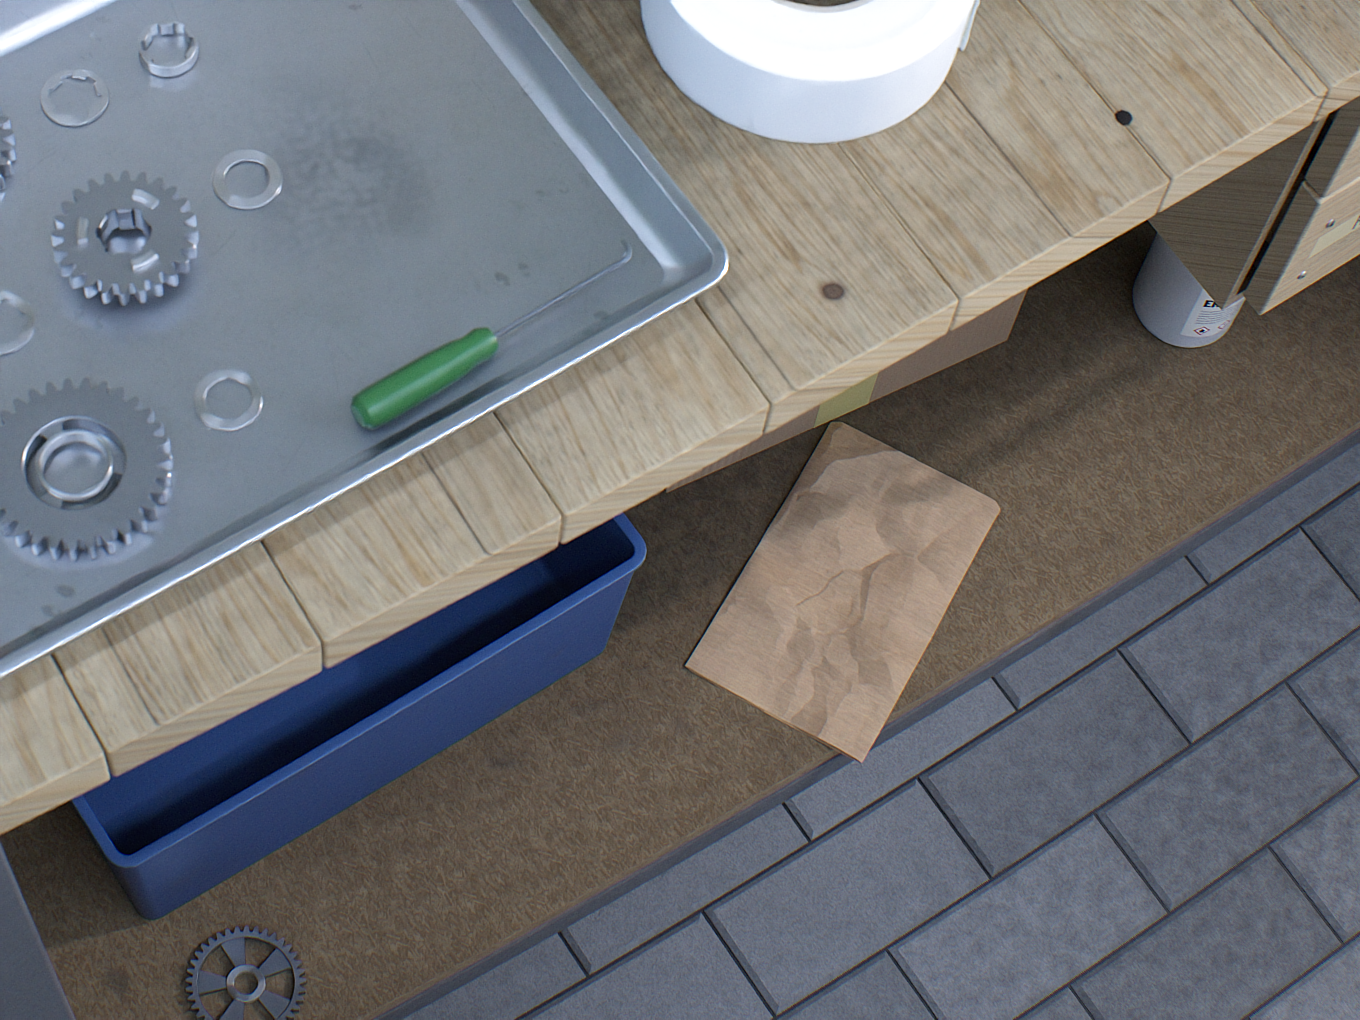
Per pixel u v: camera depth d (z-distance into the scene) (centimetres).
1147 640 202.8
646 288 117.8
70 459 112.2
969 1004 185.4
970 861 192.0
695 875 191.4
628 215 119.9
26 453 111.3
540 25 123.5
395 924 173.2
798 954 187.7
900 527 189.8
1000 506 192.4
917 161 122.3
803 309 117.5
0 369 114.7
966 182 121.7
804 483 192.5
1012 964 187.2
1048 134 123.3
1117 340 200.9
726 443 115.4
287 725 181.3
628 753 180.8
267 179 120.8
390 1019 172.8
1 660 104.3
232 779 178.8
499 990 186.0
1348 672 201.1
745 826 193.8
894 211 120.7
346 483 109.4
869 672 183.7
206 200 120.1
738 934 188.7
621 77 124.9
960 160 122.4
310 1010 169.4
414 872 175.4
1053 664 201.7
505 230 119.4
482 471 112.6
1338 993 185.3
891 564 188.5
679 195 118.1
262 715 181.7
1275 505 210.0
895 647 185.3
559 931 178.4
